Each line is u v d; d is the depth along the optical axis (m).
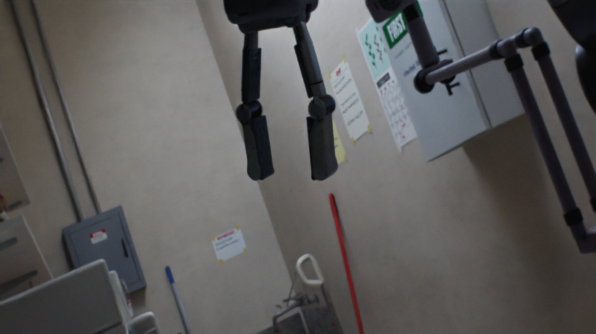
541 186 1.966
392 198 2.818
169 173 4.304
